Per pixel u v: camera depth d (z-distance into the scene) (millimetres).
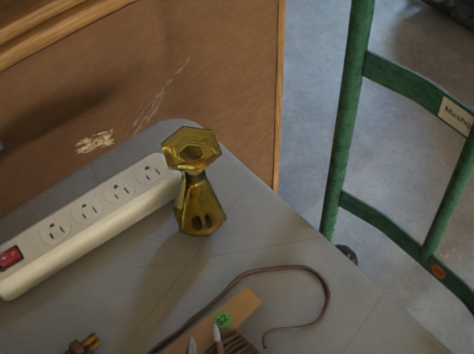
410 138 1667
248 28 926
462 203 1512
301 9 2085
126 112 856
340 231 1471
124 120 864
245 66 983
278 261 578
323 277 564
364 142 1661
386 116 1726
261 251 586
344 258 578
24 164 776
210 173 652
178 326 535
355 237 1458
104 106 817
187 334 506
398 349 512
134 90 839
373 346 515
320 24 2024
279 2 933
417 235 1454
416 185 1557
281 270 571
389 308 539
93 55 745
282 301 549
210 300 552
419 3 2112
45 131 768
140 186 602
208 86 950
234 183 642
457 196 654
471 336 1266
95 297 556
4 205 794
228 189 637
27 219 617
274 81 1070
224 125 1049
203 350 496
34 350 519
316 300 549
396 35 1980
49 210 625
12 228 610
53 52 696
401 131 1685
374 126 1700
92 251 590
